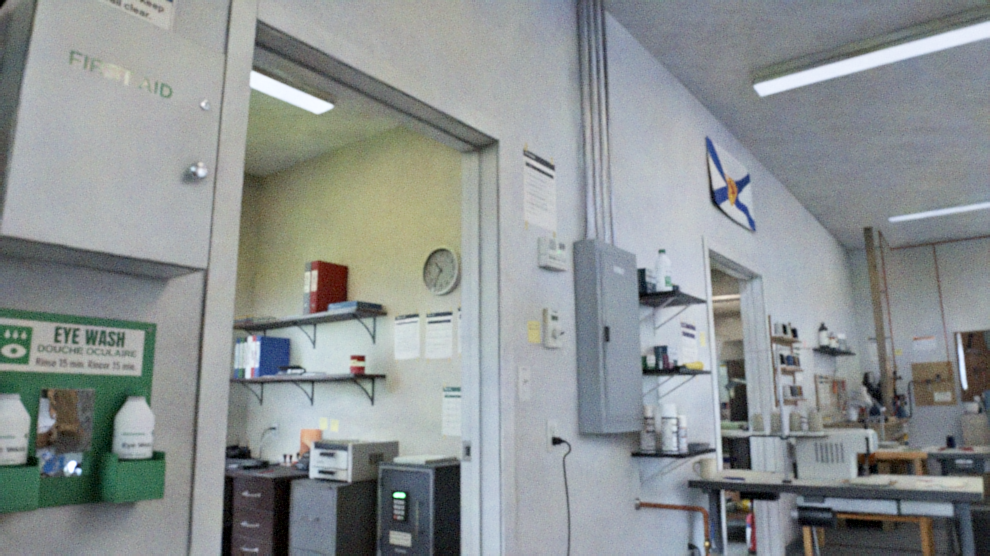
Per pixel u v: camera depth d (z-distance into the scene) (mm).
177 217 1162
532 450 2205
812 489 2764
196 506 1257
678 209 3578
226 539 4367
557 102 2640
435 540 3218
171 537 1222
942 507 2596
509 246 2222
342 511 3385
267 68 3579
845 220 6885
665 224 3399
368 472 3584
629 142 3162
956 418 7327
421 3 2026
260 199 5387
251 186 5334
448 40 2113
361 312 4087
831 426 5669
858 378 7867
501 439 2067
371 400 4197
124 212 1087
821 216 6730
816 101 4107
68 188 1019
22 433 986
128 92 1114
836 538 5141
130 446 1116
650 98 3457
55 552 1061
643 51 3466
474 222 2247
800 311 5690
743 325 4787
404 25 1949
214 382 1323
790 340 4939
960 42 3215
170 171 1161
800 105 4166
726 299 8819
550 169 2527
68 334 1118
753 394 4664
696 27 3288
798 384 5318
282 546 3593
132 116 1116
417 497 3321
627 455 2748
